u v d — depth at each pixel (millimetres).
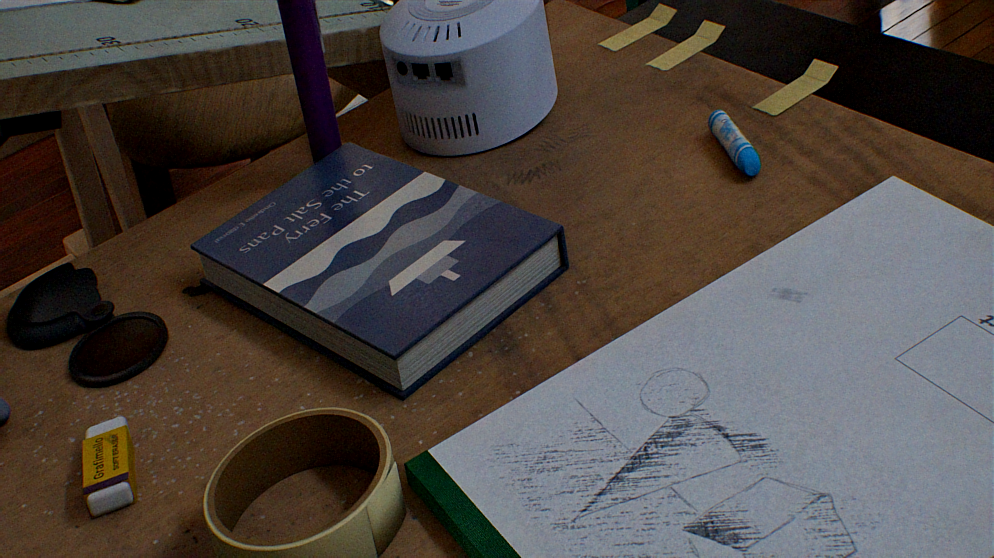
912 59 2064
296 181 866
